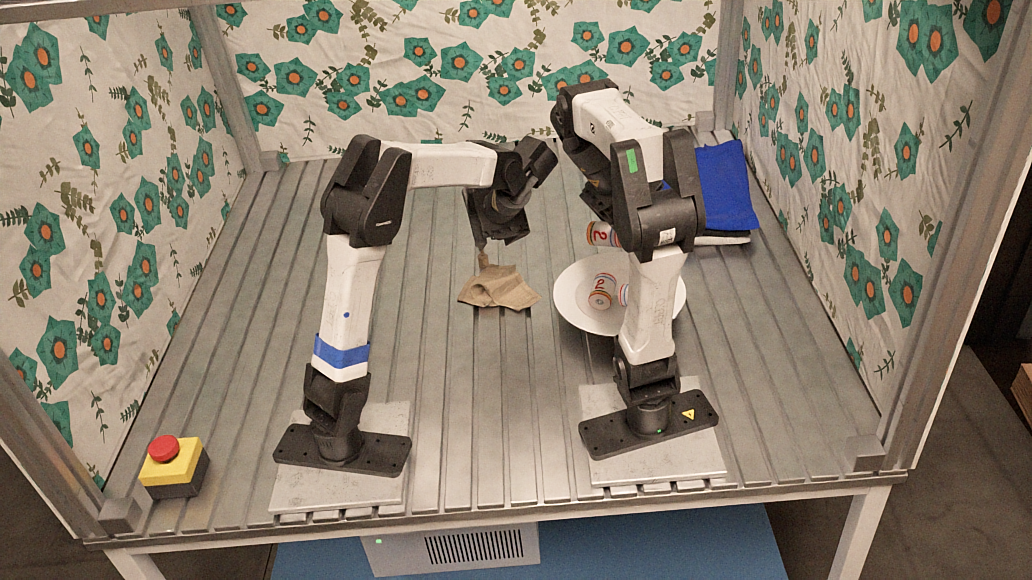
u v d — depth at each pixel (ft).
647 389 3.612
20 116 3.427
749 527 5.797
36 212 3.479
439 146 3.495
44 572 6.847
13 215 3.323
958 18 2.818
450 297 4.784
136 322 4.255
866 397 3.857
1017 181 2.554
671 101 6.015
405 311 4.653
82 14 2.087
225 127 5.766
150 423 4.105
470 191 4.285
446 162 3.474
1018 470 6.869
